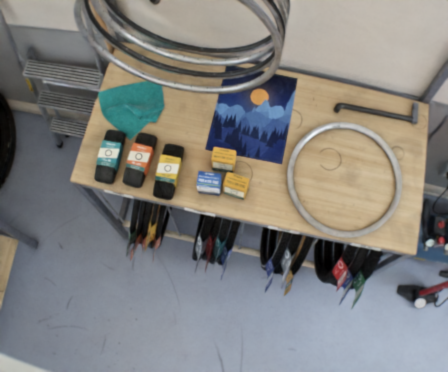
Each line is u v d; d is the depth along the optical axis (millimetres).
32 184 2863
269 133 1839
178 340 2579
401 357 2507
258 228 2752
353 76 1899
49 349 2570
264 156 1812
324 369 2508
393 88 1899
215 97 1890
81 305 2644
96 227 2776
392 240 1707
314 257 2461
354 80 1924
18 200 2835
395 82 1856
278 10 1351
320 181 1780
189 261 2707
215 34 1858
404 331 2551
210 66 1931
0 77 2642
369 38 1645
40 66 2245
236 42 1878
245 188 1669
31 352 2565
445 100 1867
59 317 2625
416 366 2487
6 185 2865
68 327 2608
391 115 1830
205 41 1919
